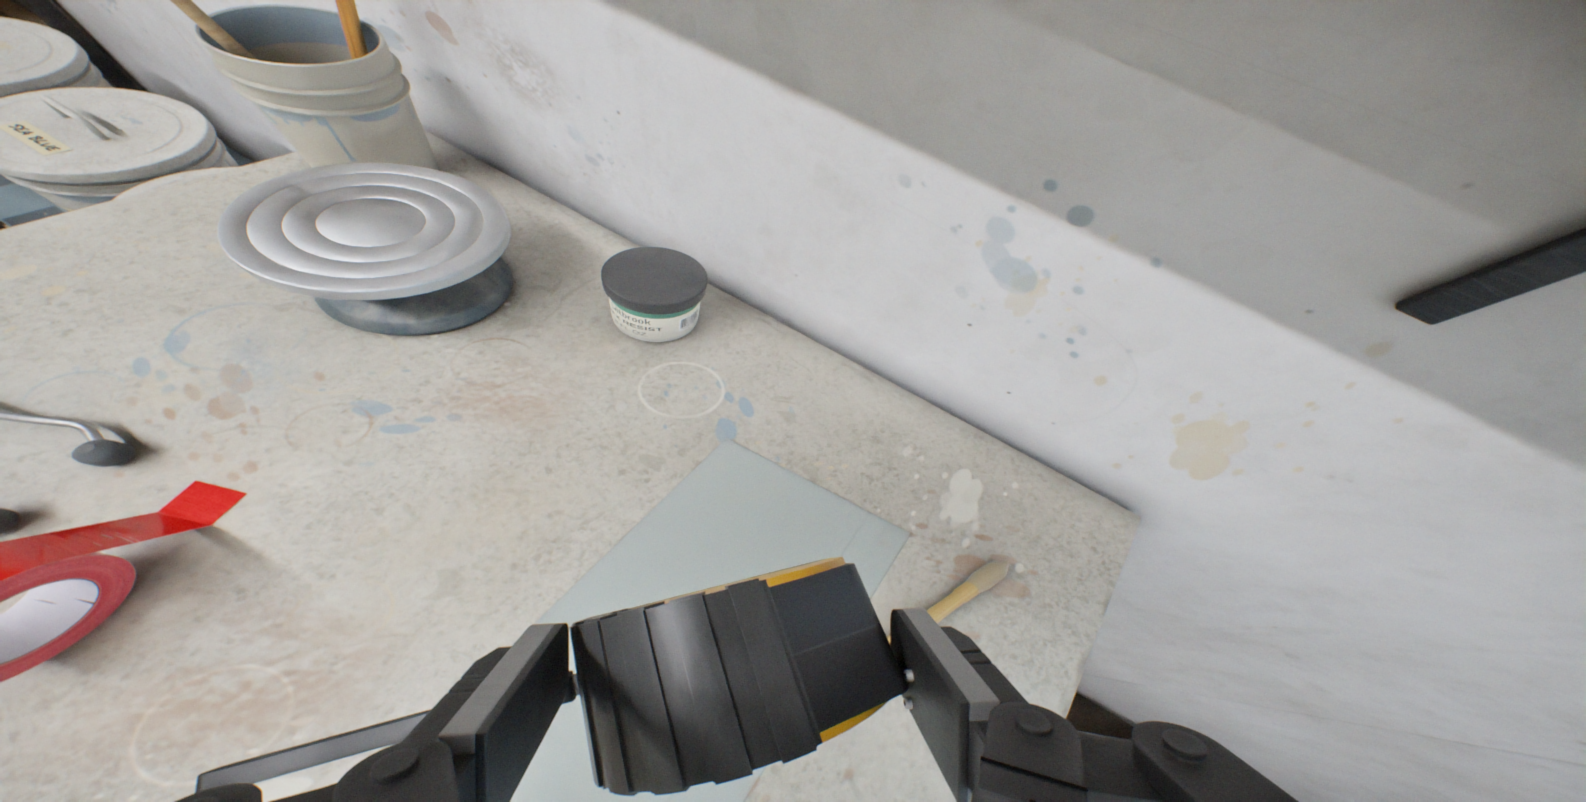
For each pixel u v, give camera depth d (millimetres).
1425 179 221
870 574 413
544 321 487
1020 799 63
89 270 424
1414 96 204
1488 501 321
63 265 422
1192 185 266
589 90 430
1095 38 239
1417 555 381
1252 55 217
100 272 425
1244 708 765
